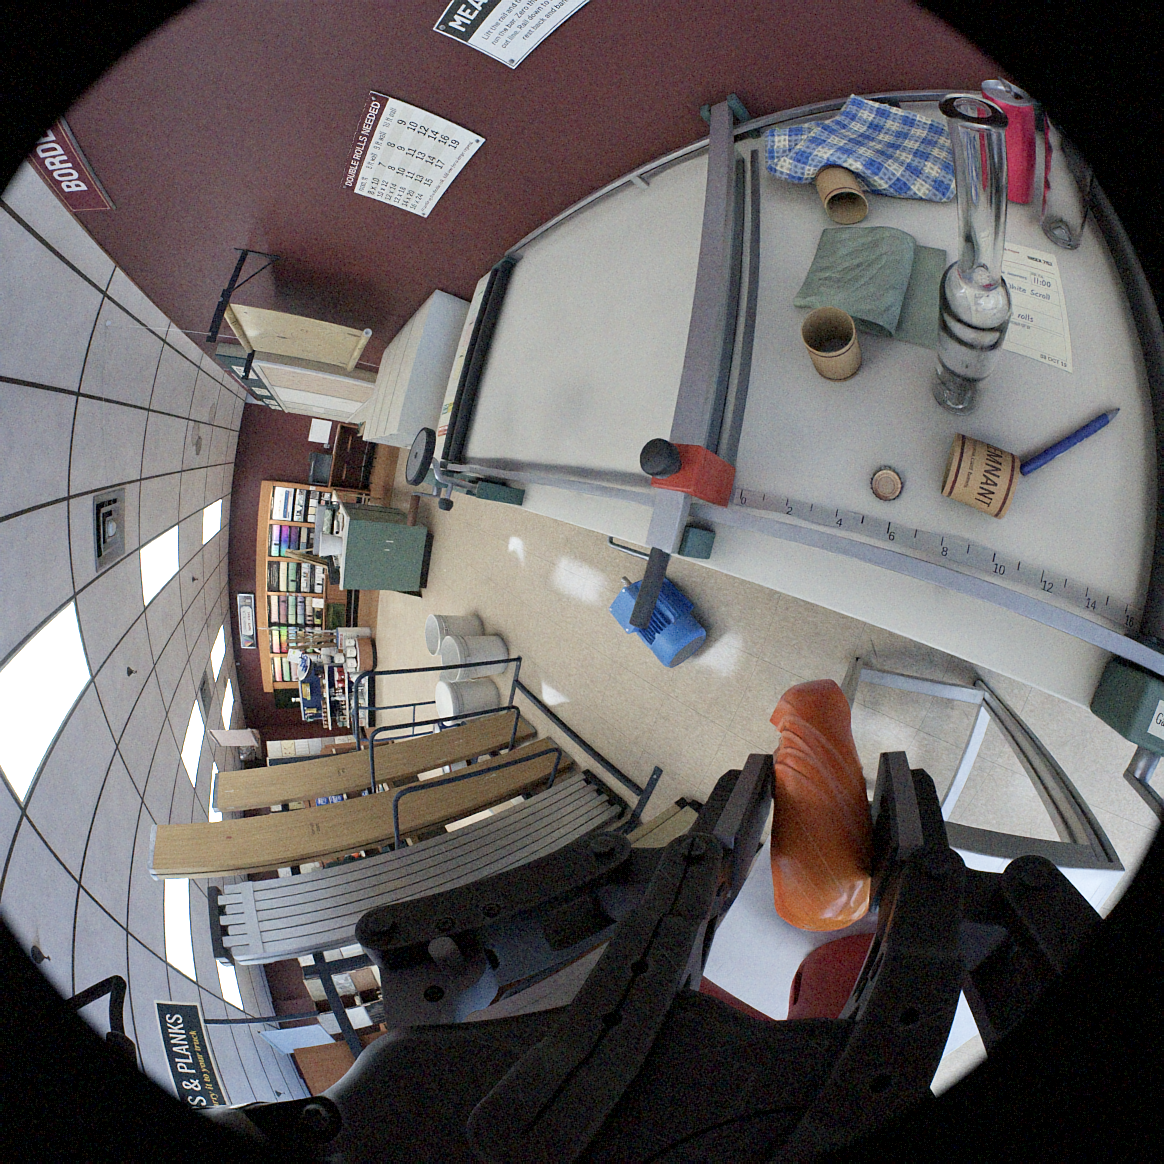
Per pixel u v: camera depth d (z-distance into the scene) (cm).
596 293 52.0
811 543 24.4
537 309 66.1
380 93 23.4
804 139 16.3
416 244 76.8
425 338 108.9
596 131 34.6
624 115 29.8
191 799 212.5
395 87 22.8
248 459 528.1
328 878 80.1
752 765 7.6
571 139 37.3
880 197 16.0
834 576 25.9
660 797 130.6
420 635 365.0
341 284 99.5
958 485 15.0
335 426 624.1
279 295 102.4
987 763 41.7
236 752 471.1
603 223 51.2
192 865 56.2
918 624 19.5
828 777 5.6
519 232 69.8
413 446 55.5
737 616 116.3
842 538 22.3
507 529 237.3
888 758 5.5
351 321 136.5
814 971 14.8
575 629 180.7
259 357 173.7
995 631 13.8
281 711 670.6
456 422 83.3
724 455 35.1
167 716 210.0
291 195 46.3
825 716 6.8
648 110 27.6
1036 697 33.8
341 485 666.4
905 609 20.6
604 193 51.3
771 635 105.8
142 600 186.5
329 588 656.5
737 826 5.6
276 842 85.7
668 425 40.9
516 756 170.7
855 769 5.5
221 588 492.3
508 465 69.2
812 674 93.0
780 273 28.1
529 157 43.2
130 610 163.0
